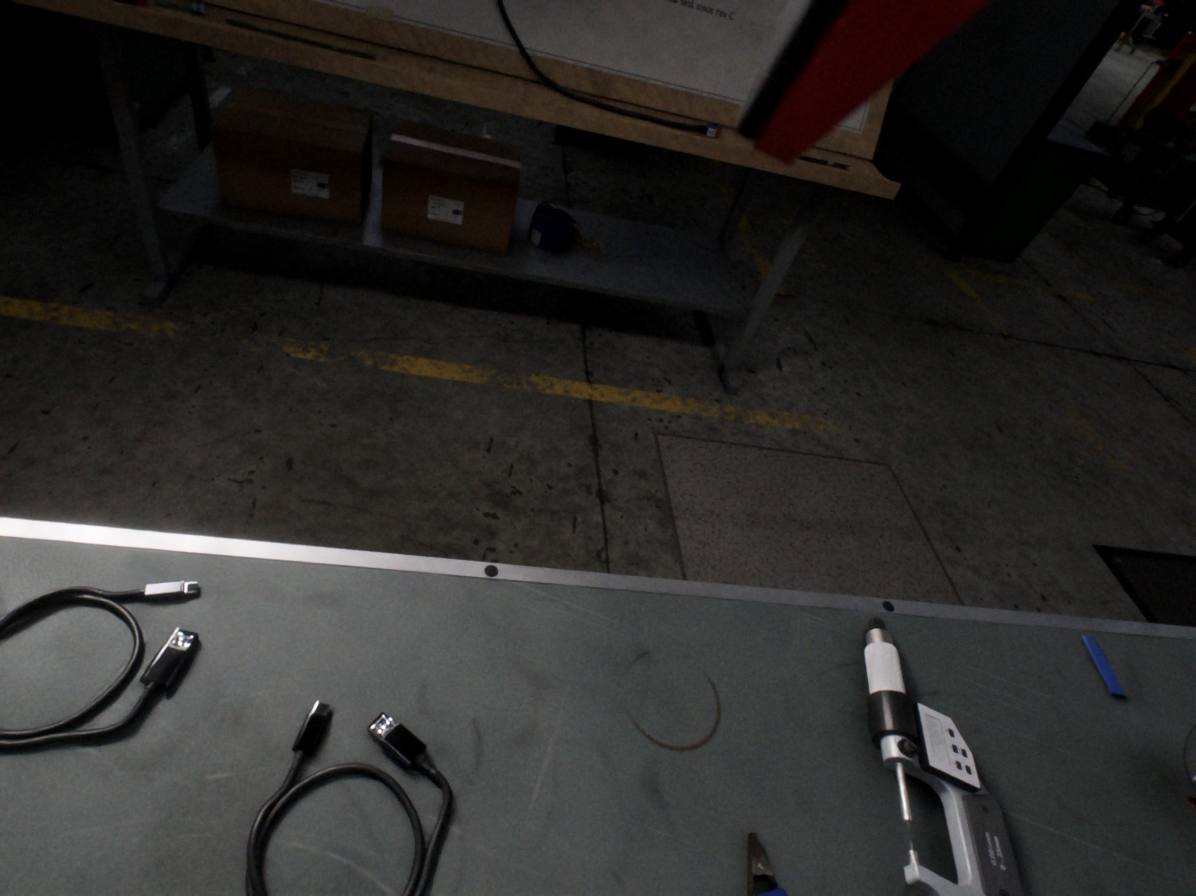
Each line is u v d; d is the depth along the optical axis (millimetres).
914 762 408
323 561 435
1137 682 525
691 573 1655
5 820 306
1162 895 407
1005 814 421
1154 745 485
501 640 425
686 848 364
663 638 454
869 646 471
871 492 2038
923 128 3886
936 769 402
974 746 450
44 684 348
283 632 397
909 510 2019
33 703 341
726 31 1626
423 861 332
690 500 1835
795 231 1895
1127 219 4749
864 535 1896
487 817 352
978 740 454
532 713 397
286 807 335
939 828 404
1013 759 450
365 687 385
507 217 1934
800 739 425
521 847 346
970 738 454
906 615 519
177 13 1382
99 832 310
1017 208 3483
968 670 495
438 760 366
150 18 1314
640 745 398
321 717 363
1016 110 3228
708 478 1914
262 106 1858
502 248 2004
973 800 403
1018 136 3196
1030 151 3144
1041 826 420
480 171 1885
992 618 536
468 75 1524
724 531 1782
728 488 1904
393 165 1823
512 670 413
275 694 371
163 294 1903
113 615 381
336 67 1391
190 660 374
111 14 1306
